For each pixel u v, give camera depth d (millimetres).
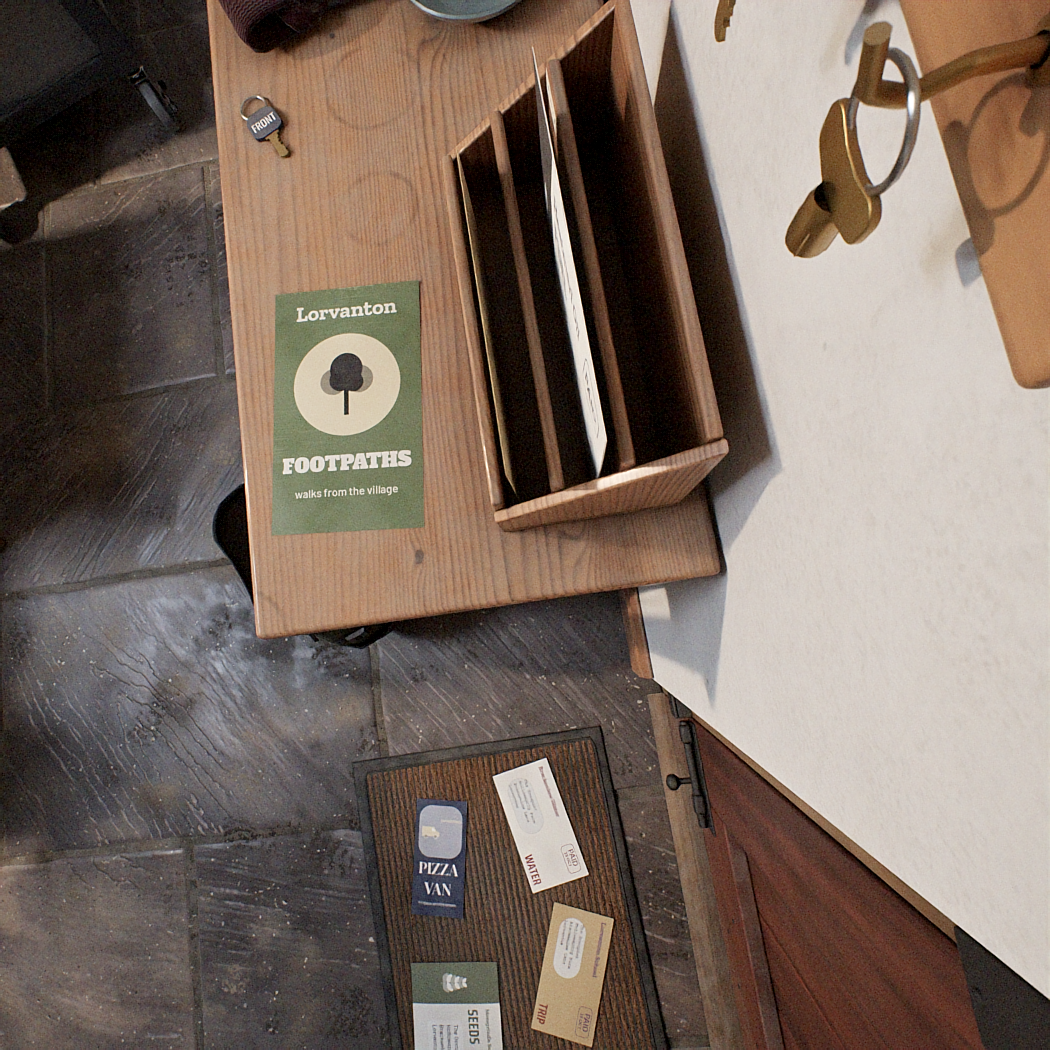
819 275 248
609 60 405
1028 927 186
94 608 1386
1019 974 194
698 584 570
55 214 1563
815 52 223
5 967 1291
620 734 1204
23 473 1461
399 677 1276
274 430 519
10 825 1336
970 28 131
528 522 448
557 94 393
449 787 1225
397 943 1193
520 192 510
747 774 631
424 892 1197
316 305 531
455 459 495
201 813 1287
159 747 1321
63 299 1521
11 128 1399
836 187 143
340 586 492
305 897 1235
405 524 492
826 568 287
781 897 578
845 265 227
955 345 176
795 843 507
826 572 287
